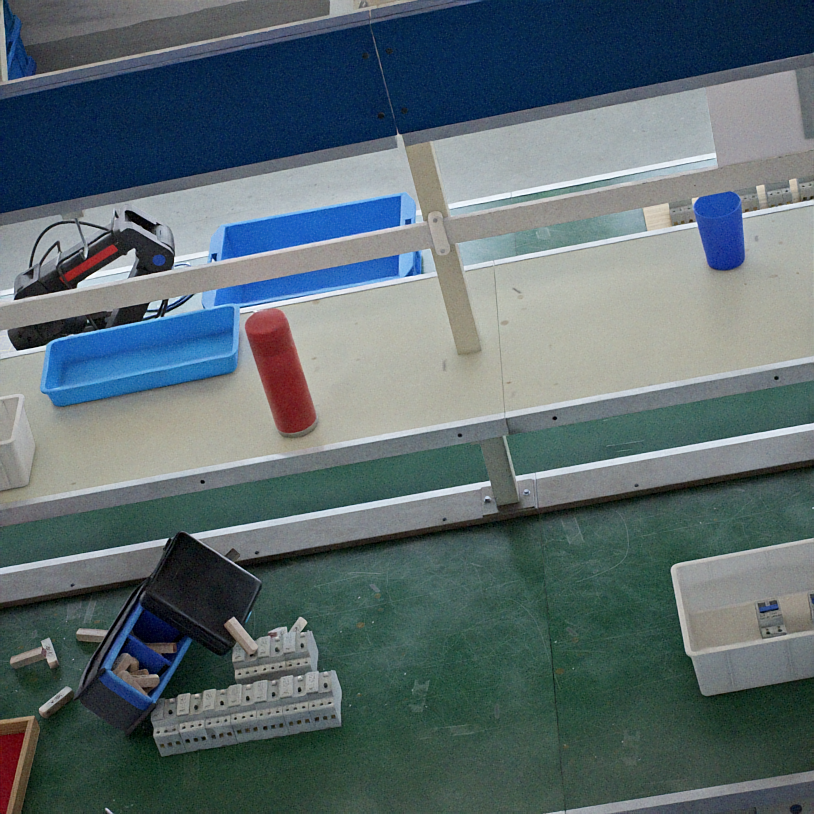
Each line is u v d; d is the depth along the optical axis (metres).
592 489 4.030
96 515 4.298
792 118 3.586
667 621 3.754
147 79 2.842
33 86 2.863
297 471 3.753
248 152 2.904
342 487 4.204
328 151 2.905
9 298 4.944
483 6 2.787
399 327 3.952
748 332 3.731
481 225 3.691
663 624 3.751
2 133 2.885
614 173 4.812
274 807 3.623
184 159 2.909
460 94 2.858
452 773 3.597
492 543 3.996
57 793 3.752
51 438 3.921
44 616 4.105
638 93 2.860
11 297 4.950
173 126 2.881
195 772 3.721
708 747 3.524
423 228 3.694
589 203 3.669
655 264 3.932
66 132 2.885
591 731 3.602
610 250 3.993
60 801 3.736
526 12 2.793
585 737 3.595
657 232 4.002
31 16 7.236
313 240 4.719
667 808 3.458
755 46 2.822
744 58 2.832
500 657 3.773
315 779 3.651
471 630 3.838
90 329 4.646
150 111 2.868
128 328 4.053
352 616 3.928
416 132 2.890
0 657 4.044
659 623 3.755
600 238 4.642
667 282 3.885
